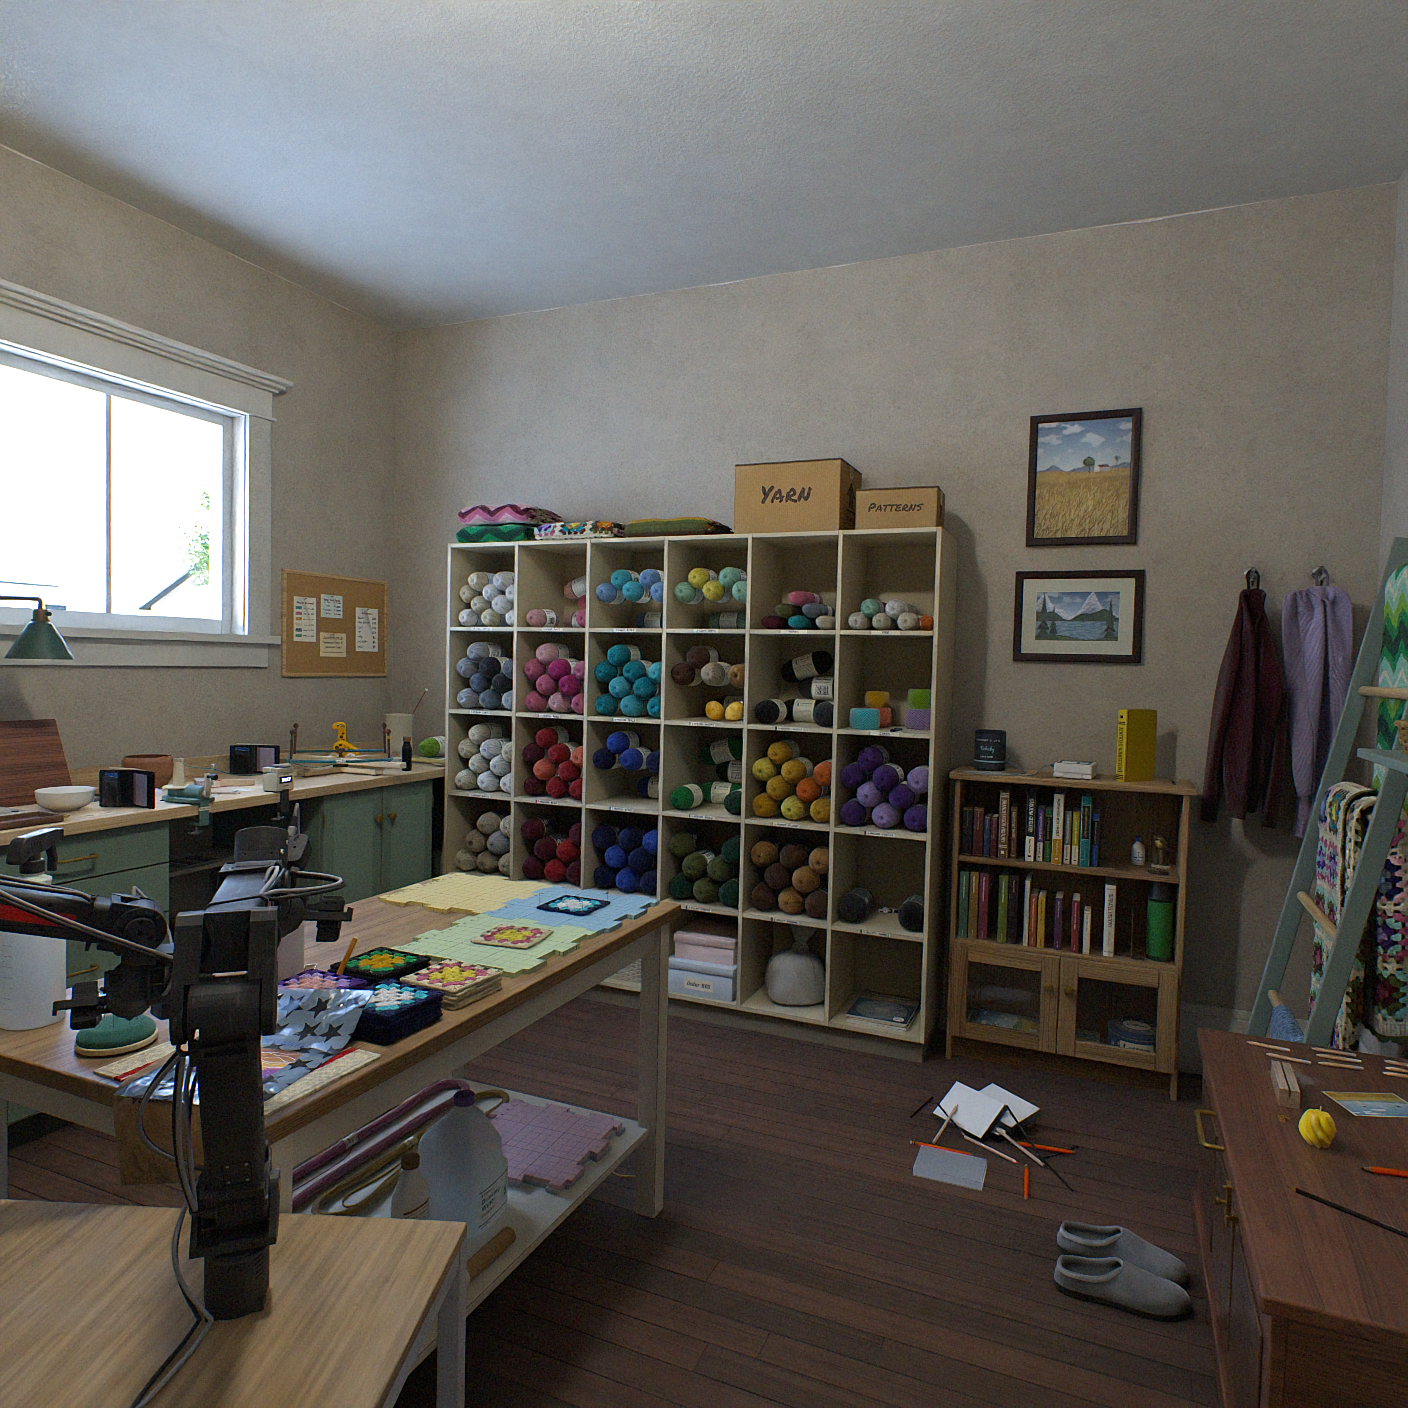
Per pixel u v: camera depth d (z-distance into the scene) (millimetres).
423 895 2289
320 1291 995
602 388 4041
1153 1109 2915
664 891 3597
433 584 4429
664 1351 1842
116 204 3222
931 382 3487
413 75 2497
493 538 3843
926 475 3503
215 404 3578
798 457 3699
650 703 3597
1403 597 2350
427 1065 1509
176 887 3494
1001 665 3414
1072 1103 2942
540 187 3074
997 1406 1725
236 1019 856
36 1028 1460
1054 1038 3095
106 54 2440
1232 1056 2104
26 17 2304
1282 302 3037
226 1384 866
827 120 2657
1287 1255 1385
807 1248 2178
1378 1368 1255
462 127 2737
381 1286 1006
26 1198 2300
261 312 3778
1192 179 2926
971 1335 1907
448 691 3937
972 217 3207
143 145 2876
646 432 3963
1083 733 3309
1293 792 3060
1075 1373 1810
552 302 4063
